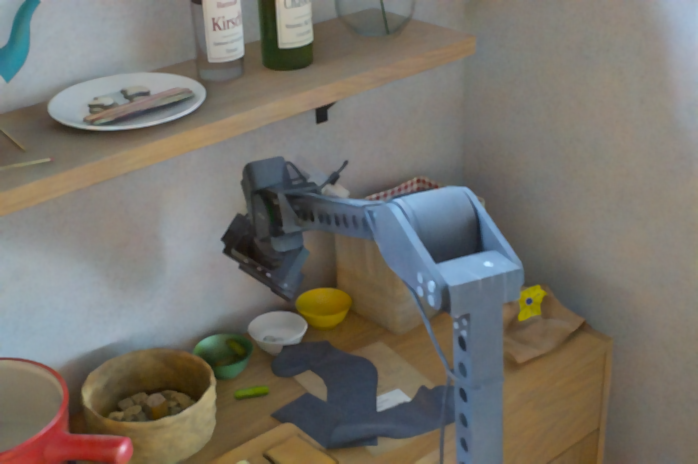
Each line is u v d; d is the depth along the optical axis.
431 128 2.006
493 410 1.002
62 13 1.447
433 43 1.629
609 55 1.754
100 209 1.587
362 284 1.837
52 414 1.407
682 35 1.641
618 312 1.921
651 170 1.766
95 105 1.408
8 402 1.431
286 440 1.554
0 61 1.251
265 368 1.743
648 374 1.916
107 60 1.515
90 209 1.576
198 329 1.789
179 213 1.685
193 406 1.516
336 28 1.712
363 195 1.944
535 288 1.853
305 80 1.505
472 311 0.951
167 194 1.658
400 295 1.775
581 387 1.765
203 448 1.570
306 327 1.771
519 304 1.803
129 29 1.522
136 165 1.324
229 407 1.655
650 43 1.688
